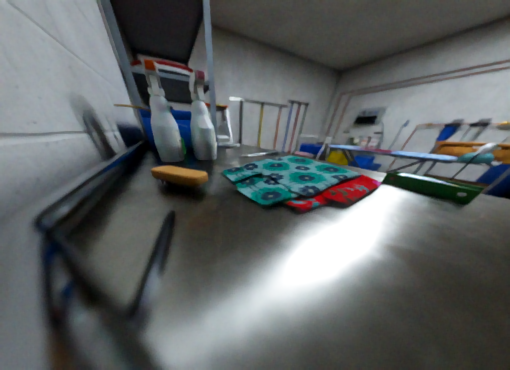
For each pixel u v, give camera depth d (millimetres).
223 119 2409
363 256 109
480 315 75
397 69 2247
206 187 227
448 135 1905
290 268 97
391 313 74
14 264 59
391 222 153
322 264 101
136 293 74
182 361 56
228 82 2165
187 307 74
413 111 2195
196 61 1885
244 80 2246
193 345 61
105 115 391
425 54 1990
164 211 157
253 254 107
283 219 152
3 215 124
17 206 136
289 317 71
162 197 189
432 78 1981
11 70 161
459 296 84
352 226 144
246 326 67
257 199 186
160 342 61
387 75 2357
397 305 78
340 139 3221
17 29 182
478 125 1689
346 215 163
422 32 1762
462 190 206
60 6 296
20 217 93
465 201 206
